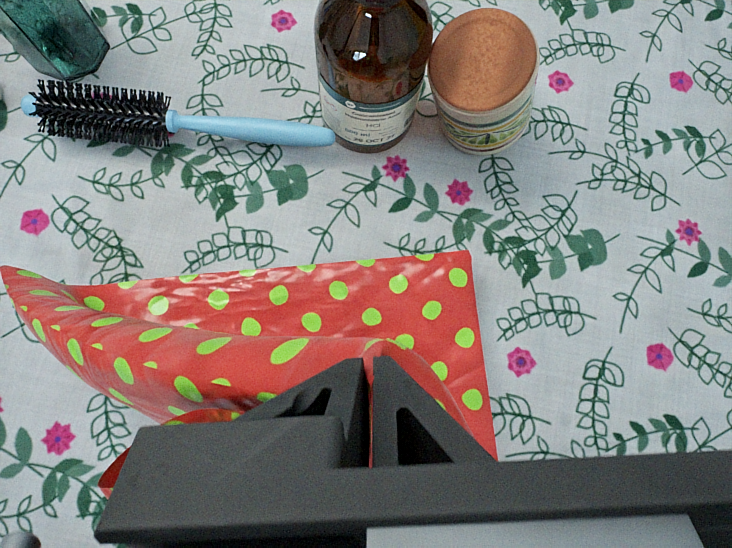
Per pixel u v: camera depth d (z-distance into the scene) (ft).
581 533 0.205
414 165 1.418
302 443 0.241
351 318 1.292
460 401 1.252
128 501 0.225
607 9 1.568
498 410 1.283
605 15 1.563
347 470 0.227
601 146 1.463
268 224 1.357
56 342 0.864
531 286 1.359
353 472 0.226
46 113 1.277
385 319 1.288
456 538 0.208
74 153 1.371
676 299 1.374
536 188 1.423
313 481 0.225
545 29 1.540
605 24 1.556
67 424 1.220
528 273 1.367
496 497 0.212
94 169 1.365
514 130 1.279
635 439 1.286
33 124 1.383
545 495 0.211
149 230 1.336
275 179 1.386
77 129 1.311
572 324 1.343
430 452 0.350
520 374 1.306
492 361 1.309
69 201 1.341
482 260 1.368
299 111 1.435
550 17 1.550
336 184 1.393
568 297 1.358
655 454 0.221
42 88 1.272
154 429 0.254
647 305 1.365
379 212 1.382
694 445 1.291
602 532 0.205
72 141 1.379
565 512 0.207
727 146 1.486
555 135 1.463
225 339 0.671
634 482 0.212
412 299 1.285
